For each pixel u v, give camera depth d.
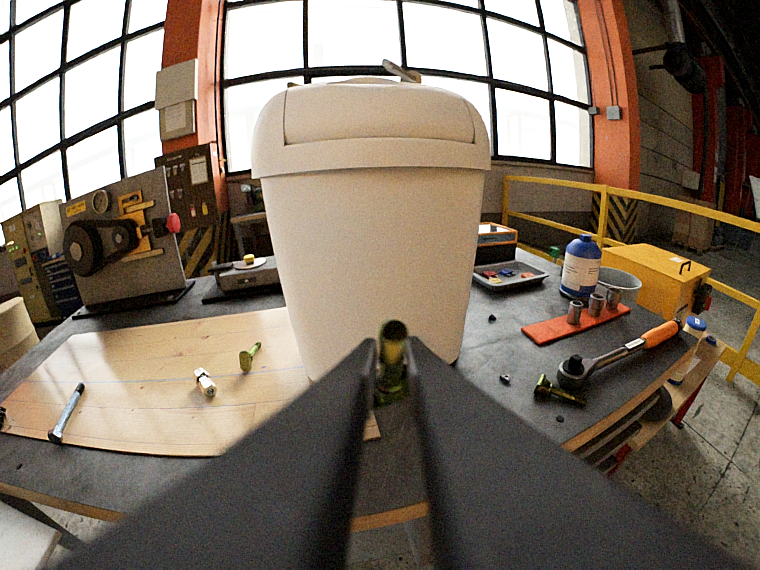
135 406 0.282
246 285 0.657
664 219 5.014
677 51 2.165
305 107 0.226
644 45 3.195
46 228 1.839
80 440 0.197
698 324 0.544
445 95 0.258
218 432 0.268
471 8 2.594
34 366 0.306
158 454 0.222
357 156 0.232
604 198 2.060
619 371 0.314
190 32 1.526
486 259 0.777
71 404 0.234
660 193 4.669
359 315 0.307
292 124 0.226
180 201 2.092
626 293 0.655
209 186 2.128
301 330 0.319
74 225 0.493
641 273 0.854
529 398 0.306
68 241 0.487
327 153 0.230
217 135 2.296
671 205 1.399
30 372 0.285
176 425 0.267
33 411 0.202
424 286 0.311
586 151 3.970
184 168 2.003
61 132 1.786
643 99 3.678
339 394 0.061
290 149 0.232
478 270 0.685
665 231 5.179
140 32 1.719
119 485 0.168
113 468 0.184
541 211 3.946
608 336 0.396
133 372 0.352
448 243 0.303
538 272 0.653
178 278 0.679
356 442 0.054
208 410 0.299
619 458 0.551
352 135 0.231
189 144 1.956
